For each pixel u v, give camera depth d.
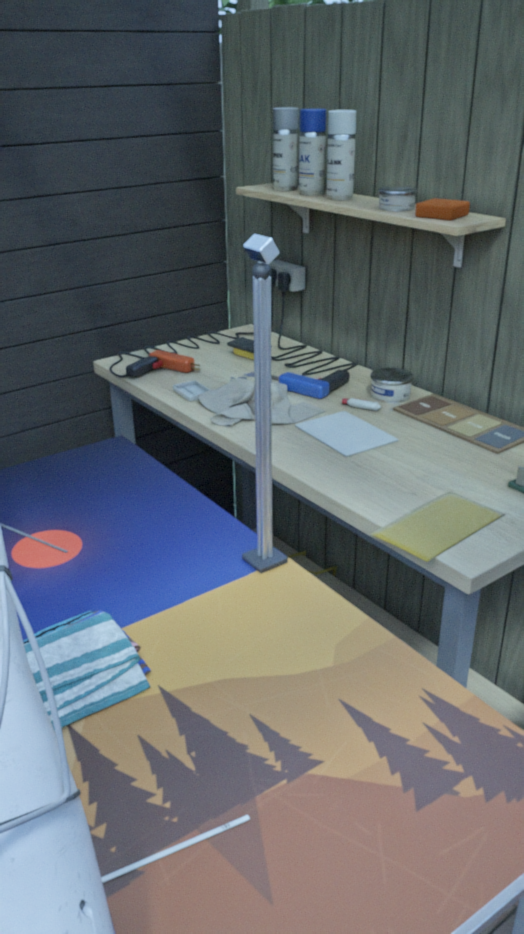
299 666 1.162
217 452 2.946
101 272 2.401
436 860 0.877
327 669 1.155
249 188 2.209
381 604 2.532
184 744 1.032
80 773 0.992
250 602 1.301
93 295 2.413
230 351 2.383
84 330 2.437
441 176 1.865
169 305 2.589
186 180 2.482
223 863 0.878
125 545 1.460
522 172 1.694
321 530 2.680
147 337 2.582
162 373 2.223
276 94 2.235
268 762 1.003
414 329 2.074
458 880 0.856
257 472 1.324
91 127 2.223
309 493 1.634
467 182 1.810
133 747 1.029
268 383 1.246
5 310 2.264
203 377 2.190
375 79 1.937
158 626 1.249
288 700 1.100
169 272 2.545
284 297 2.370
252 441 1.817
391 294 2.104
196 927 0.813
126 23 2.177
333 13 1.985
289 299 2.456
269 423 1.278
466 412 1.925
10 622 0.623
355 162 2.069
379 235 2.077
